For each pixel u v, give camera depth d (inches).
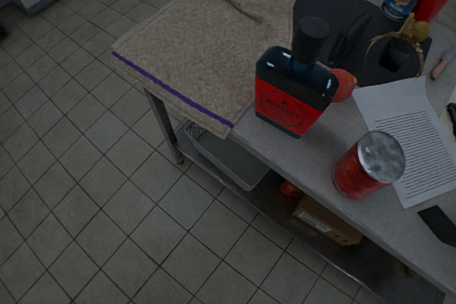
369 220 17.09
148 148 53.15
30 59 63.91
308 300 41.35
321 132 20.03
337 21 25.86
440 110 21.52
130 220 46.69
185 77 21.78
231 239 45.92
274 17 25.36
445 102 21.98
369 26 25.89
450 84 23.07
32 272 41.16
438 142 19.95
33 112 56.30
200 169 51.54
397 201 17.69
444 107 21.71
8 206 46.25
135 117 56.24
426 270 15.47
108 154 52.27
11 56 64.51
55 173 49.94
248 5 25.13
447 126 20.75
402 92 21.83
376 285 34.10
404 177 18.50
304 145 19.50
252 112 20.62
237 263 44.10
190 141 43.69
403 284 34.03
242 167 41.76
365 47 24.33
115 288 41.20
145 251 44.38
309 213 33.86
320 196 17.90
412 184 18.26
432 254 15.93
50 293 39.85
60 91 59.07
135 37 23.87
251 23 24.86
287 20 25.24
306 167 18.74
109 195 48.56
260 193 40.19
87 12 72.43
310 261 44.37
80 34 67.98
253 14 24.38
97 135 54.09
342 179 16.80
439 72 23.09
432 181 18.37
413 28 23.55
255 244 45.62
